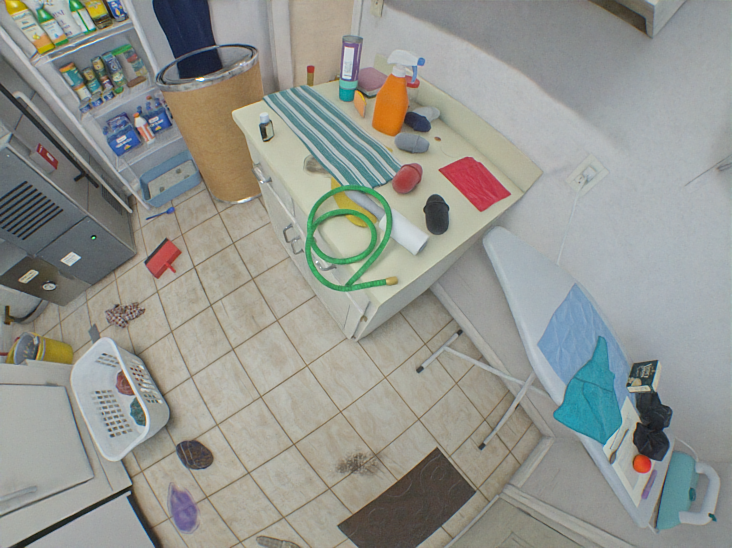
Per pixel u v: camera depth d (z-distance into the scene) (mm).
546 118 505
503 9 394
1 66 383
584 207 547
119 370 1022
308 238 498
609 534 437
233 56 904
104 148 1103
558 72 405
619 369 518
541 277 603
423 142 627
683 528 289
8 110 418
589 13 270
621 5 217
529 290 579
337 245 514
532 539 644
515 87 520
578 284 617
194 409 1045
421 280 753
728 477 281
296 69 1664
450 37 557
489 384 1315
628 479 378
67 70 603
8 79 418
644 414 450
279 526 863
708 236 285
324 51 1650
